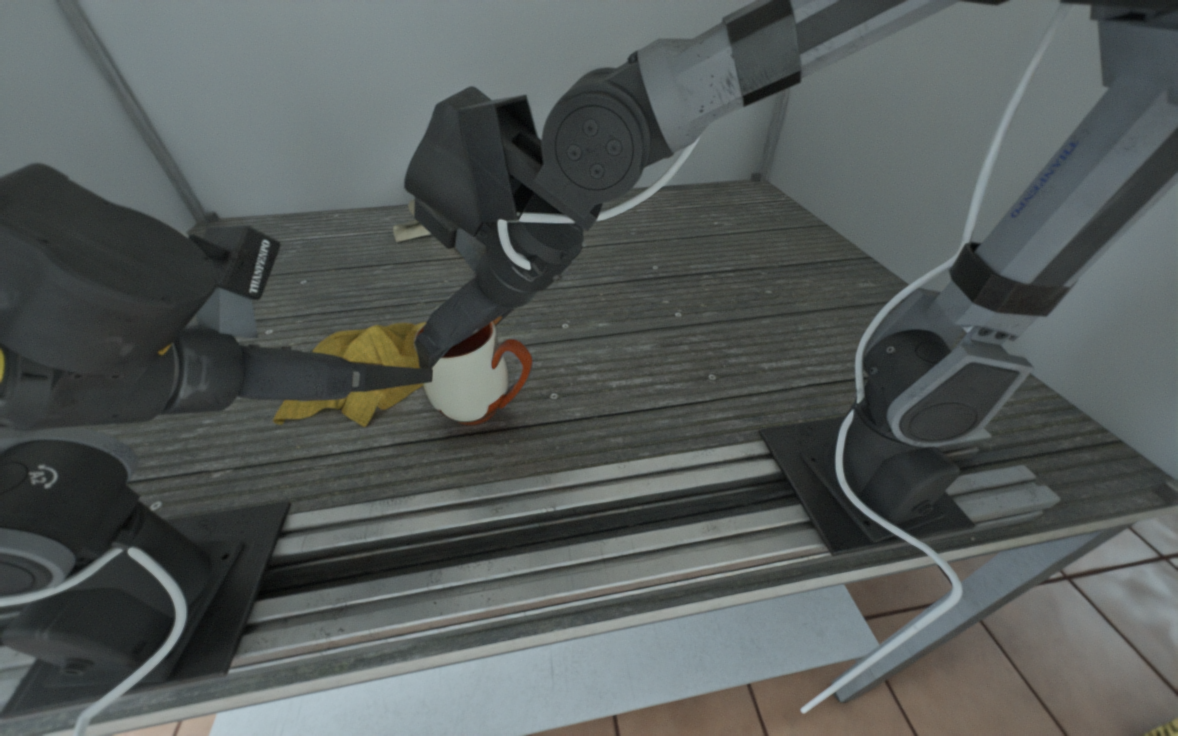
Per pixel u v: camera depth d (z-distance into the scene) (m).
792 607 1.001
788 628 0.969
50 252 0.164
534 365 0.618
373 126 0.943
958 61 0.642
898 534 0.366
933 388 0.299
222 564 0.360
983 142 0.621
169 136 0.892
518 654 0.935
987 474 0.432
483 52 0.894
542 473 0.484
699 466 0.448
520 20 0.871
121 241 0.188
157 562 0.310
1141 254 0.476
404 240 0.916
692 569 0.366
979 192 0.285
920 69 0.701
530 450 0.508
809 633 0.961
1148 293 0.475
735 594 0.388
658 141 0.245
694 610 0.395
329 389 0.280
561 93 0.965
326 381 0.278
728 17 0.221
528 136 0.282
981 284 0.276
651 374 0.603
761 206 1.037
